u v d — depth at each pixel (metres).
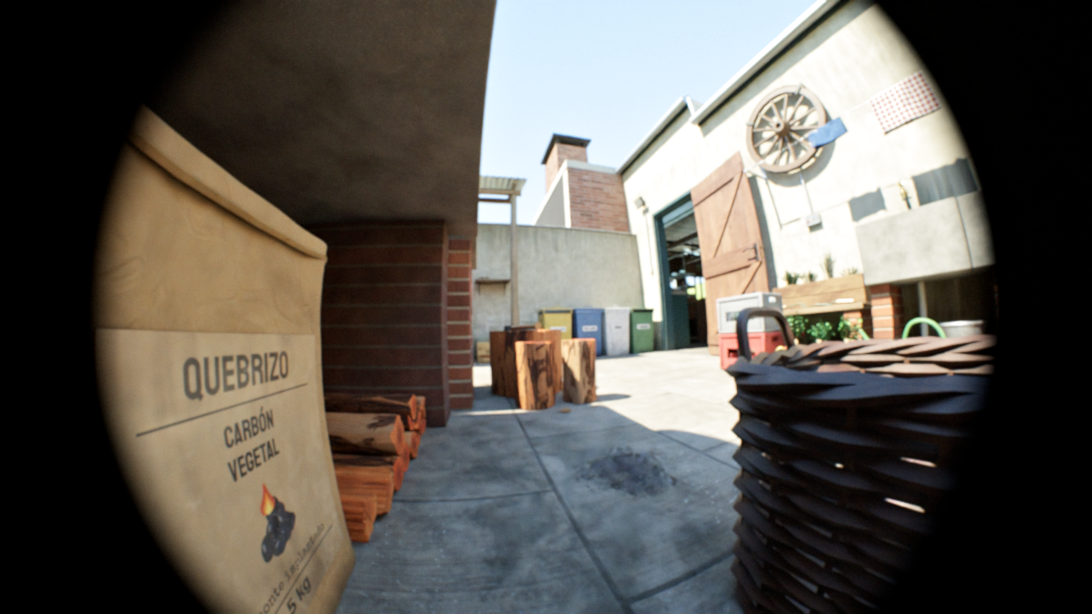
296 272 0.230
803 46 1.222
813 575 0.107
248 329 0.156
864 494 0.095
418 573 0.263
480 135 0.534
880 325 0.912
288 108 0.333
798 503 0.138
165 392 0.074
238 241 0.141
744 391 0.216
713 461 0.549
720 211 2.493
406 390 0.889
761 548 0.168
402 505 0.424
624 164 4.293
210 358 0.113
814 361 0.312
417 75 0.349
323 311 0.836
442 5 0.233
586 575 0.274
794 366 0.310
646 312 3.701
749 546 0.191
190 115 0.232
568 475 0.575
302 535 0.169
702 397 1.141
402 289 0.917
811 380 0.143
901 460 0.077
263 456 0.151
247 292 0.156
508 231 3.810
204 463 0.091
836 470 0.117
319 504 0.216
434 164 0.625
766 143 1.898
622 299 4.148
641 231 4.173
